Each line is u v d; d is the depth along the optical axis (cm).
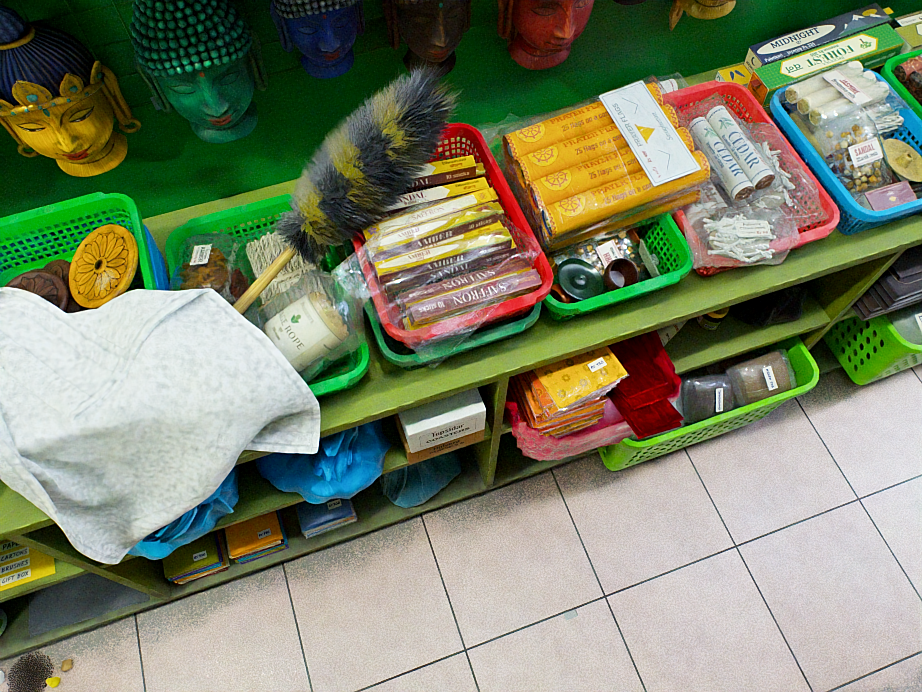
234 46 91.2
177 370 88.7
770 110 134.6
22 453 85.2
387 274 98.3
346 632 157.2
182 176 118.5
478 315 97.0
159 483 99.7
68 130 93.6
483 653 155.3
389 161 94.1
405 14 99.1
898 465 175.5
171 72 90.0
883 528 168.2
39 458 87.6
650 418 119.6
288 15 92.3
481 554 165.2
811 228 118.8
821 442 178.2
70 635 156.8
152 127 108.3
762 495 171.9
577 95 134.3
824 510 170.2
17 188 109.4
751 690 152.0
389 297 107.7
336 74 104.1
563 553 165.3
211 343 91.1
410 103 93.9
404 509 164.0
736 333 144.8
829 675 153.4
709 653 155.4
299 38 96.0
